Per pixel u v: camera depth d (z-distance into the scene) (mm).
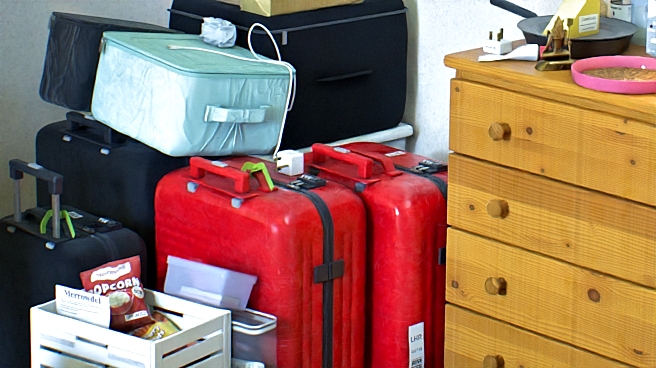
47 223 4193
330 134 4597
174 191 4120
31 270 4134
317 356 4006
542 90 3846
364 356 4119
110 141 4328
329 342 4026
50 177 4062
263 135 4286
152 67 4158
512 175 3898
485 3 4609
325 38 4535
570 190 3796
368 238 4102
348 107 4621
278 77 4273
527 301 3912
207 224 4048
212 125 4168
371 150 4350
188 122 4120
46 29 4962
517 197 3896
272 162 4237
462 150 3986
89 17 4540
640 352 3723
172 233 4141
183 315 3923
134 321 3879
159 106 4139
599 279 3772
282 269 3915
